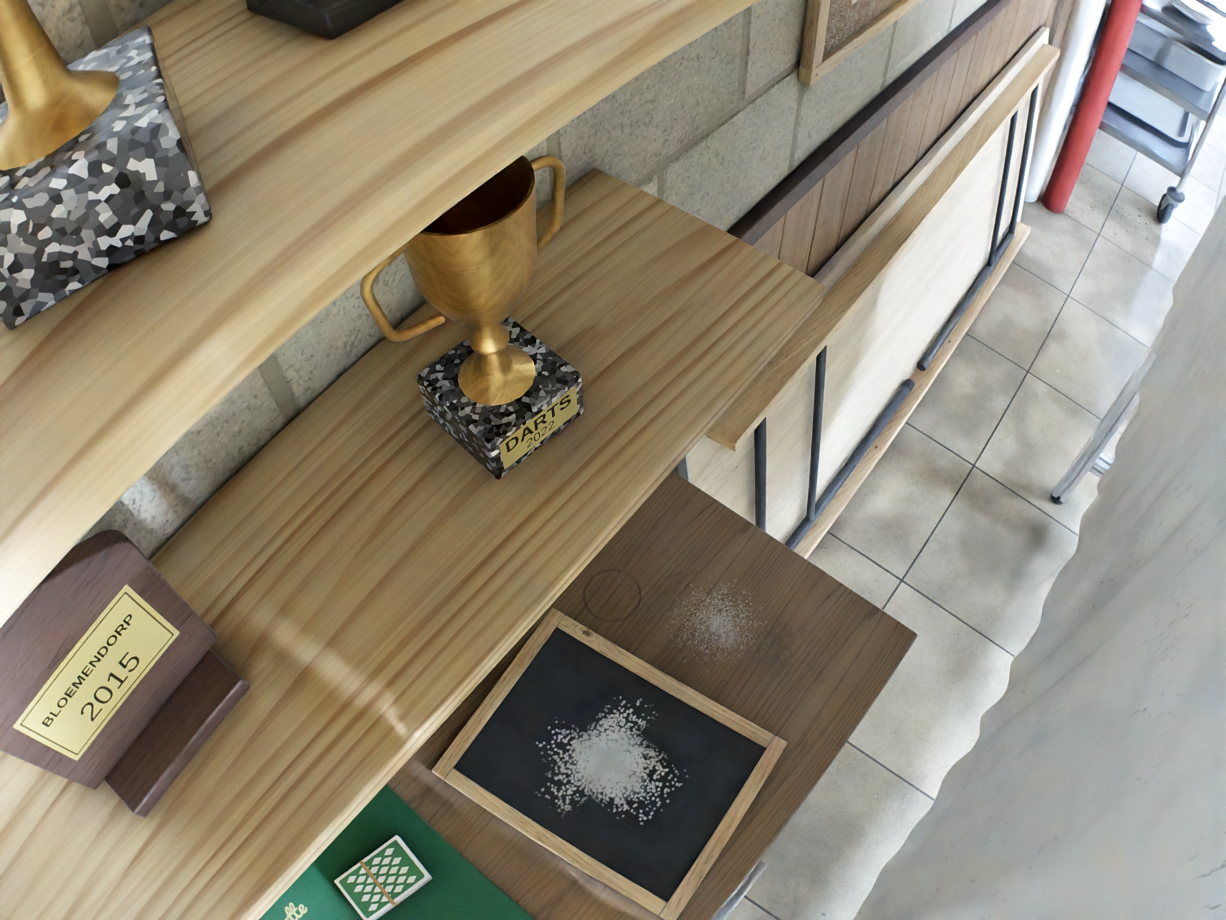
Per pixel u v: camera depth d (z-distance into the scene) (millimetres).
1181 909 248
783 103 1003
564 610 994
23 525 194
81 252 226
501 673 957
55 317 231
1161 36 2212
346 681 522
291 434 618
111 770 470
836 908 1592
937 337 2216
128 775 469
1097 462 1863
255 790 484
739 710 928
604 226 718
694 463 1360
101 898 439
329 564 564
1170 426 859
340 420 623
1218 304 883
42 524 198
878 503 2077
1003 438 2165
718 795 871
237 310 227
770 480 1678
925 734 1777
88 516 212
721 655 961
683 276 686
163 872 452
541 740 907
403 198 253
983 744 865
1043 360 2300
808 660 954
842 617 979
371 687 520
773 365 1388
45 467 202
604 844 847
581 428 614
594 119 721
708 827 853
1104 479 1124
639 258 698
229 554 568
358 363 650
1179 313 1191
